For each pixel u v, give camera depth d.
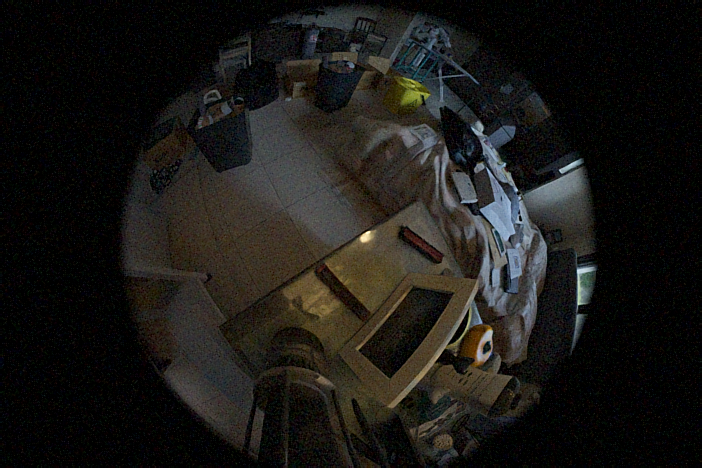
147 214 0.451
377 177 1.067
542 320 0.805
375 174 1.068
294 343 0.178
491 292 0.816
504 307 0.825
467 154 0.866
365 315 0.257
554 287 0.908
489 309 0.805
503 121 1.773
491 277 0.834
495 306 0.776
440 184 0.793
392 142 0.857
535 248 1.099
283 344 0.173
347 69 0.916
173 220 0.742
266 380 0.103
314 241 1.068
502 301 0.834
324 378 0.120
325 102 1.200
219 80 1.026
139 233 0.371
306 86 1.168
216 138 0.620
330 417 0.108
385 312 0.277
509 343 0.689
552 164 1.729
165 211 0.714
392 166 0.930
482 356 0.284
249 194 0.989
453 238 0.866
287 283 0.273
